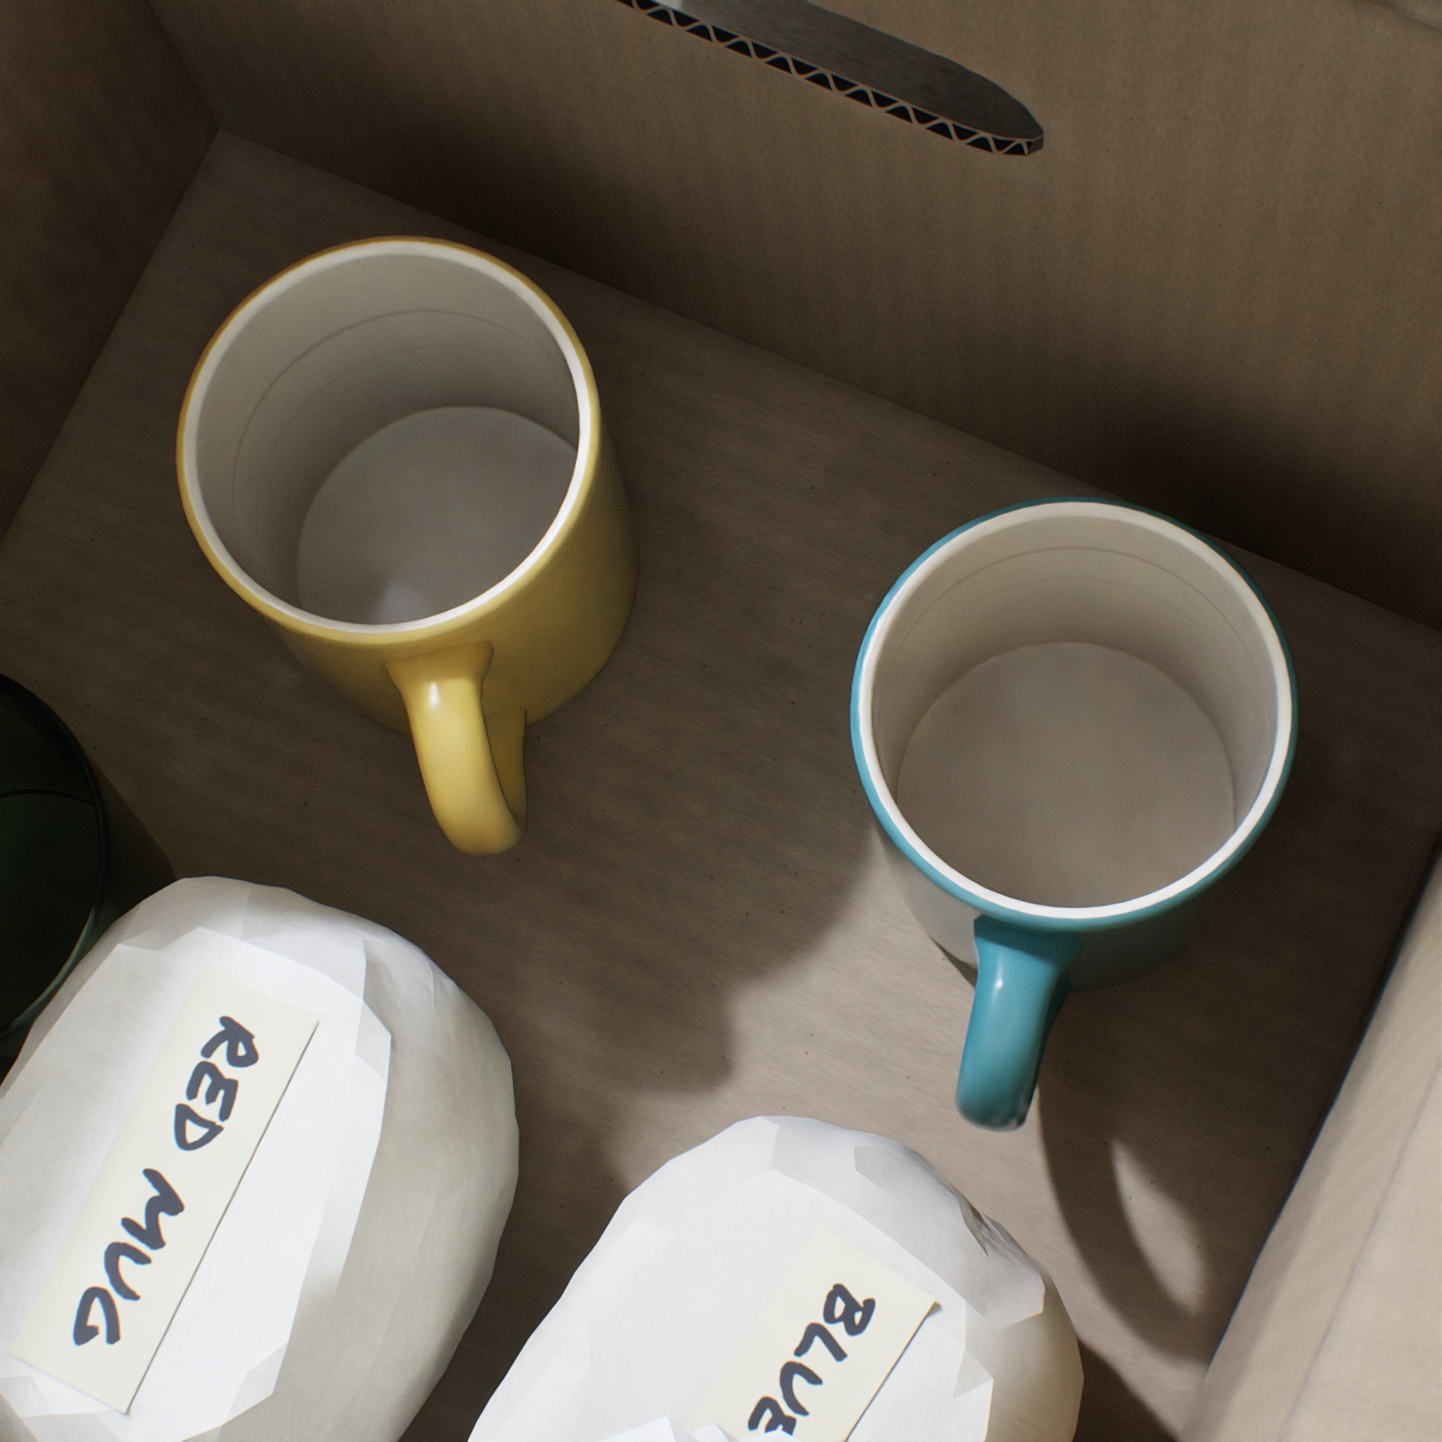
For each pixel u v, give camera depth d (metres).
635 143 0.633
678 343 0.723
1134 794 0.683
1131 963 0.647
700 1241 0.572
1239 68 0.481
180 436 0.625
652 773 0.701
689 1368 0.567
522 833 0.648
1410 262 0.519
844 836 0.695
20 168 0.654
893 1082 0.682
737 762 0.700
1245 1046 0.678
